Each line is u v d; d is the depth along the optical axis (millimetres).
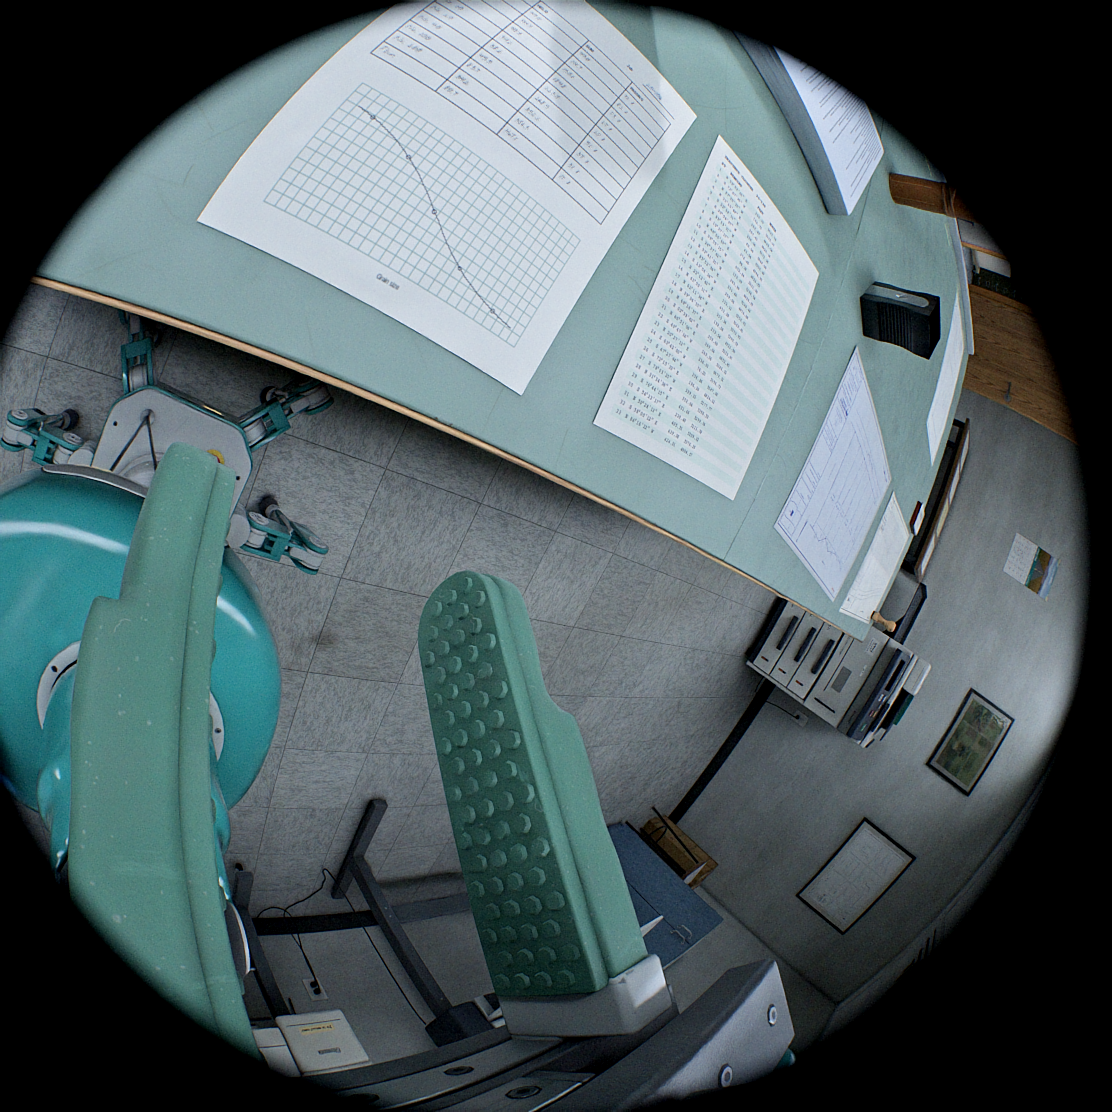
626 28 193
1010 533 2240
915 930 1948
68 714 204
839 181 331
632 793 3021
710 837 3455
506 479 1439
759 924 2879
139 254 146
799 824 2975
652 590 2078
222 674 327
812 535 648
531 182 235
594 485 368
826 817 2841
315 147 167
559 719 79
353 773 1603
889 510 885
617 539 1814
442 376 269
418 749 1726
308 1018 938
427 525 1361
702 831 3522
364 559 1297
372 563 1316
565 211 255
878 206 441
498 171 222
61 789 169
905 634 2603
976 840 1897
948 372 907
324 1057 816
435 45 158
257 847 1495
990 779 1982
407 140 188
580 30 183
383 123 176
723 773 3553
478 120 199
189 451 52
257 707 360
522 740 72
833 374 511
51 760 174
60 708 208
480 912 65
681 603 2259
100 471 275
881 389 626
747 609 2726
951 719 2356
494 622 83
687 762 3334
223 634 320
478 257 244
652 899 2440
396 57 154
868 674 2328
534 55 185
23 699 222
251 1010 1166
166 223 147
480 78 183
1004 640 2167
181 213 149
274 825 1499
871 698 2181
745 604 2680
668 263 312
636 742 2665
